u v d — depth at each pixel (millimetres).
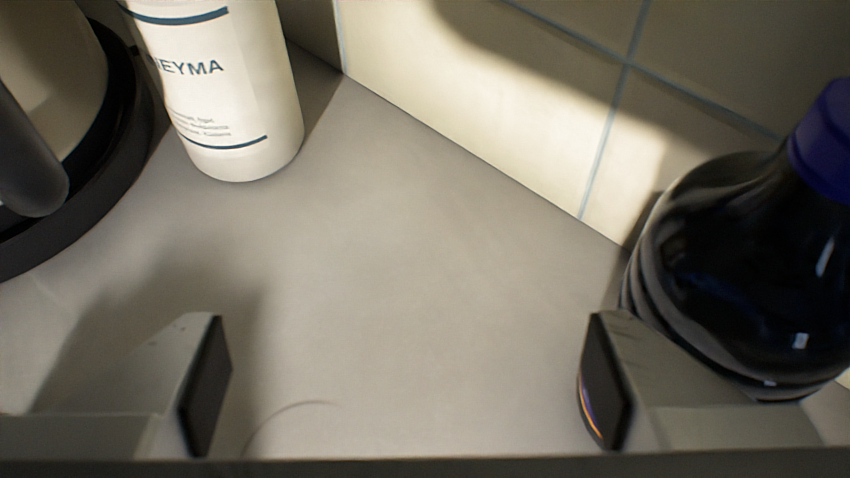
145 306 283
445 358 270
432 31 288
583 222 307
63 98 280
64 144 287
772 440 109
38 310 282
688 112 224
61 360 269
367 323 279
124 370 127
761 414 114
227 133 289
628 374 129
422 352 271
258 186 321
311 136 339
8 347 272
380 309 282
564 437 251
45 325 278
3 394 261
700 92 216
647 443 115
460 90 303
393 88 340
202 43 248
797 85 191
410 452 248
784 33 184
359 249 300
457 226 307
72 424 109
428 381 264
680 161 241
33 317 280
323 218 310
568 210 308
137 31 249
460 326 278
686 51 209
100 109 306
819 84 186
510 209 312
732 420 113
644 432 117
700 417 113
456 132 328
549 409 257
